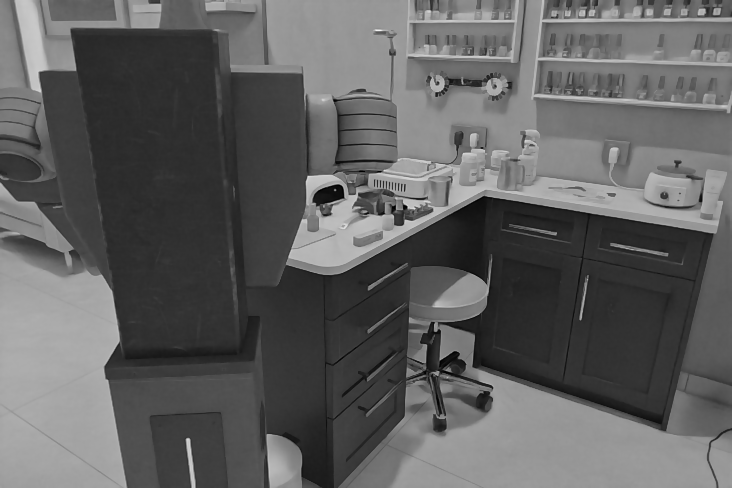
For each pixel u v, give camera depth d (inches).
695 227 66.10
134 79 20.69
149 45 20.35
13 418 76.94
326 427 58.94
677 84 72.66
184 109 21.26
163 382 24.56
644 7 73.55
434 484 66.53
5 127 26.98
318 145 28.93
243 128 25.76
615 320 75.22
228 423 25.67
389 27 94.80
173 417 25.13
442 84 91.32
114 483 65.99
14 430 74.60
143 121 21.24
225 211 22.81
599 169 82.84
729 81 70.83
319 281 53.30
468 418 78.28
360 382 61.36
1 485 65.46
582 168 84.13
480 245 95.05
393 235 59.87
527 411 79.95
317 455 60.96
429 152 97.42
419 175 73.01
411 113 97.17
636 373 75.72
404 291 65.99
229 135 23.11
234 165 24.47
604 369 78.03
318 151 29.10
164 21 26.34
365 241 56.73
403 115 98.13
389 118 29.86
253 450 26.35
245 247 27.76
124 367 24.07
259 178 26.64
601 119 80.74
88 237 26.71
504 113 88.23
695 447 73.28
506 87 86.54
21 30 156.09
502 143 89.80
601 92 79.29
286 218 27.48
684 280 68.85
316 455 61.05
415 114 96.80
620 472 68.82
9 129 26.99
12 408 79.00
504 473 68.39
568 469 69.18
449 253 98.84
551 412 79.81
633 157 79.86
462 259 97.74
